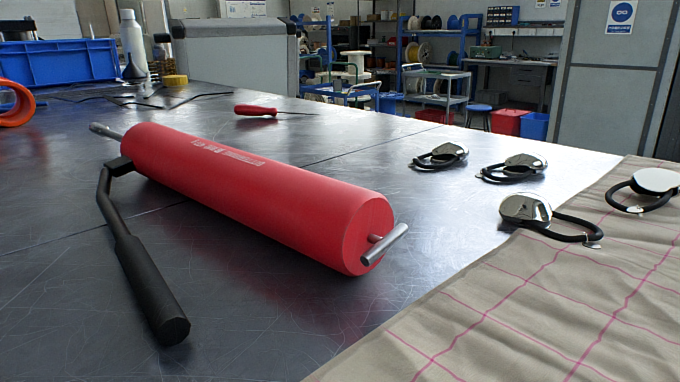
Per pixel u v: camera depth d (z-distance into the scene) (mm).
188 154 367
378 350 216
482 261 292
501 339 221
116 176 424
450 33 6939
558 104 4124
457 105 6967
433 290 262
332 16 9211
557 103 4128
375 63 8393
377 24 8373
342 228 248
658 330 225
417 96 5706
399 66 7619
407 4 7749
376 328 231
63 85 1211
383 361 209
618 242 312
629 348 213
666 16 3360
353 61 5462
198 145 372
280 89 1924
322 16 9440
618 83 3715
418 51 7320
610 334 223
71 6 3594
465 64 6431
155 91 1034
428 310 244
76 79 1225
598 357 208
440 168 473
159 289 239
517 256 297
